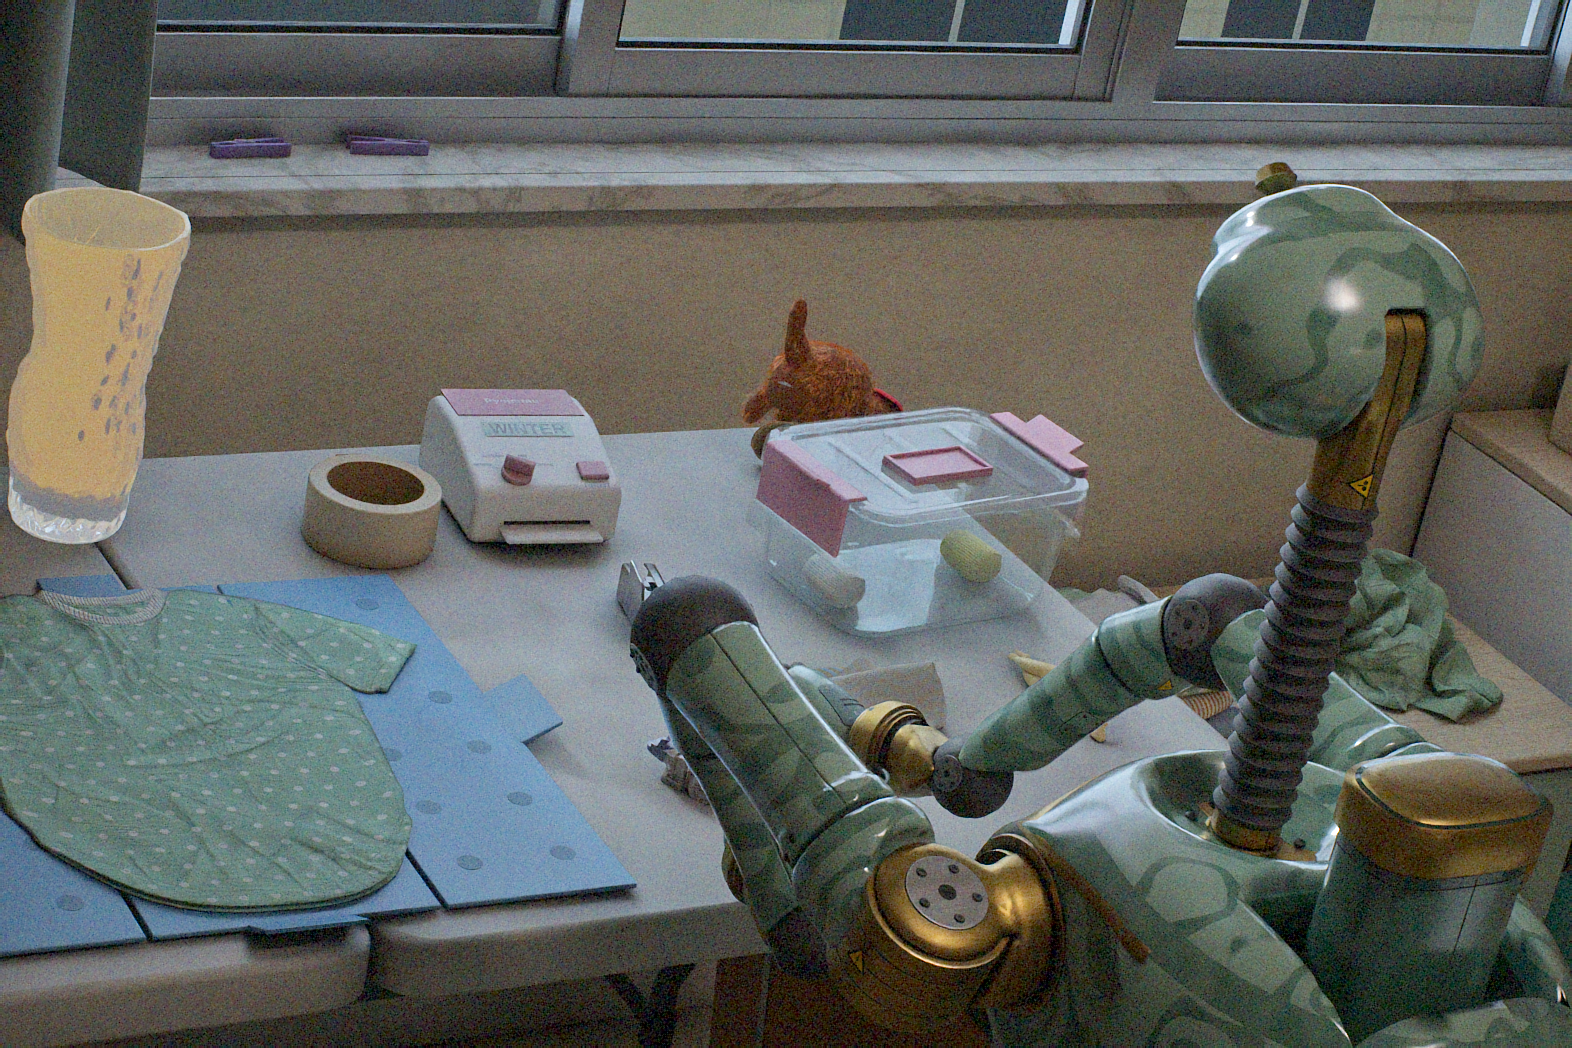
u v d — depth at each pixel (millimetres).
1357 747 2058
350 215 2956
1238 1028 1732
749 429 3029
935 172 3235
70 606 2487
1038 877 1851
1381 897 1732
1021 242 3332
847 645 2689
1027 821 1880
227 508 2696
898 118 3283
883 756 2313
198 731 2358
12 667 2386
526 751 2429
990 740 2256
